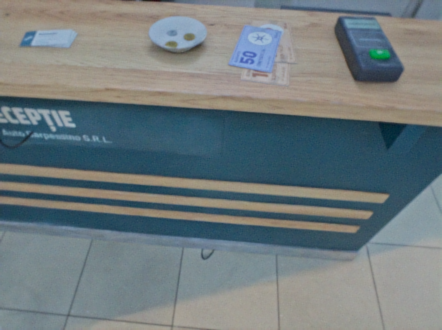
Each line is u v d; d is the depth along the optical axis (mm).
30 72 529
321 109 512
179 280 1394
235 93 506
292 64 556
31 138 910
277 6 2621
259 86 517
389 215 1110
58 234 1486
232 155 902
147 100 527
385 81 523
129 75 528
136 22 631
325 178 957
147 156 938
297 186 1005
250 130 811
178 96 514
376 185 965
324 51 583
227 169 960
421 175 906
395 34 625
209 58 561
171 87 511
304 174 949
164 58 559
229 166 946
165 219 1279
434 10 2276
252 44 586
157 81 520
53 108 800
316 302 1349
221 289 1375
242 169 953
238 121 788
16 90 530
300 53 577
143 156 940
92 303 1327
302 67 551
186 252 1473
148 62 551
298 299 1355
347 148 837
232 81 524
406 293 1377
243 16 653
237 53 567
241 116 773
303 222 1192
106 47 576
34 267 1412
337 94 510
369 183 960
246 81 524
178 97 516
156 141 876
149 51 571
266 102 509
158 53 568
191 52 571
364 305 1344
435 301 1358
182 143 874
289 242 1368
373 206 1068
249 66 545
